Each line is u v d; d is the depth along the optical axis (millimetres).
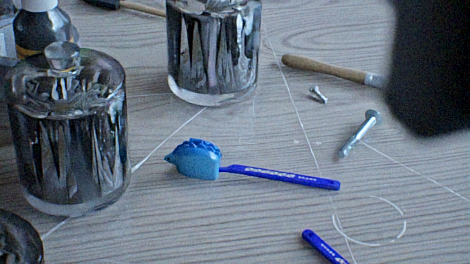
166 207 736
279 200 750
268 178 766
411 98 112
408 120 114
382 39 1004
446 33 105
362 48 984
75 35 892
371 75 905
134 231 709
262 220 727
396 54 113
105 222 716
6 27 903
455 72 108
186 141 764
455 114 113
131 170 773
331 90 905
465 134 117
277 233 714
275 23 1026
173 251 691
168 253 689
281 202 748
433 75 108
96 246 692
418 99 111
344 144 809
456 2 102
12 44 919
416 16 106
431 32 105
